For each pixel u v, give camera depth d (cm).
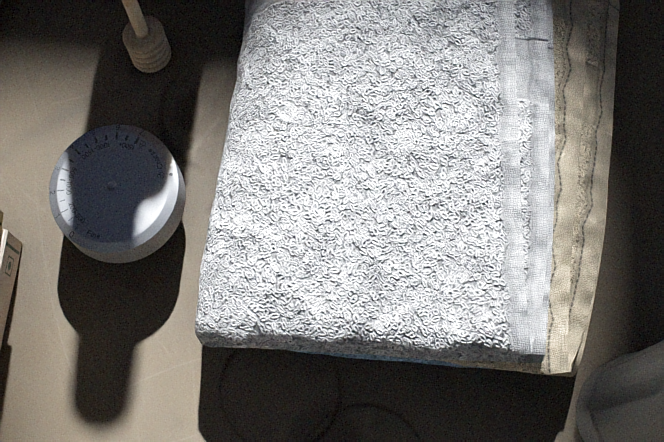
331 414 40.6
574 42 42.0
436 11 40.5
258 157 39.2
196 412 40.6
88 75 44.9
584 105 41.7
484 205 38.1
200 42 45.4
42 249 42.5
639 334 41.7
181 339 41.4
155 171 39.9
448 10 40.5
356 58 39.7
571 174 40.3
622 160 44.0
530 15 40.9
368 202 38.1
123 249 39.1
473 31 40.3
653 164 43.9
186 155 43.8
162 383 40.9
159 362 41.1
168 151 40.3
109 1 46.0
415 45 40.0
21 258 42.3
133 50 42.4
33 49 45.2
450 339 36.7
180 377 41.0
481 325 36.8
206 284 38.1
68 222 39.2
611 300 42.1
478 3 40.6
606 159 41.4
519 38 40.6
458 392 40.9
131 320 41.6
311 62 39.9
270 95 40.2
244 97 41.2
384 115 39.1
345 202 38.0
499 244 37.7
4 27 45.6
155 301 41.9
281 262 37.4
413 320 36.8
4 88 44.7
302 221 37.8
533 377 41.1
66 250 42.5
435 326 36.8
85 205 39.4
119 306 41.8
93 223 39.2
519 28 40.7
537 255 38.1
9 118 44.2
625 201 43.4
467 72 39.7
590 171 41.0
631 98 44.8
